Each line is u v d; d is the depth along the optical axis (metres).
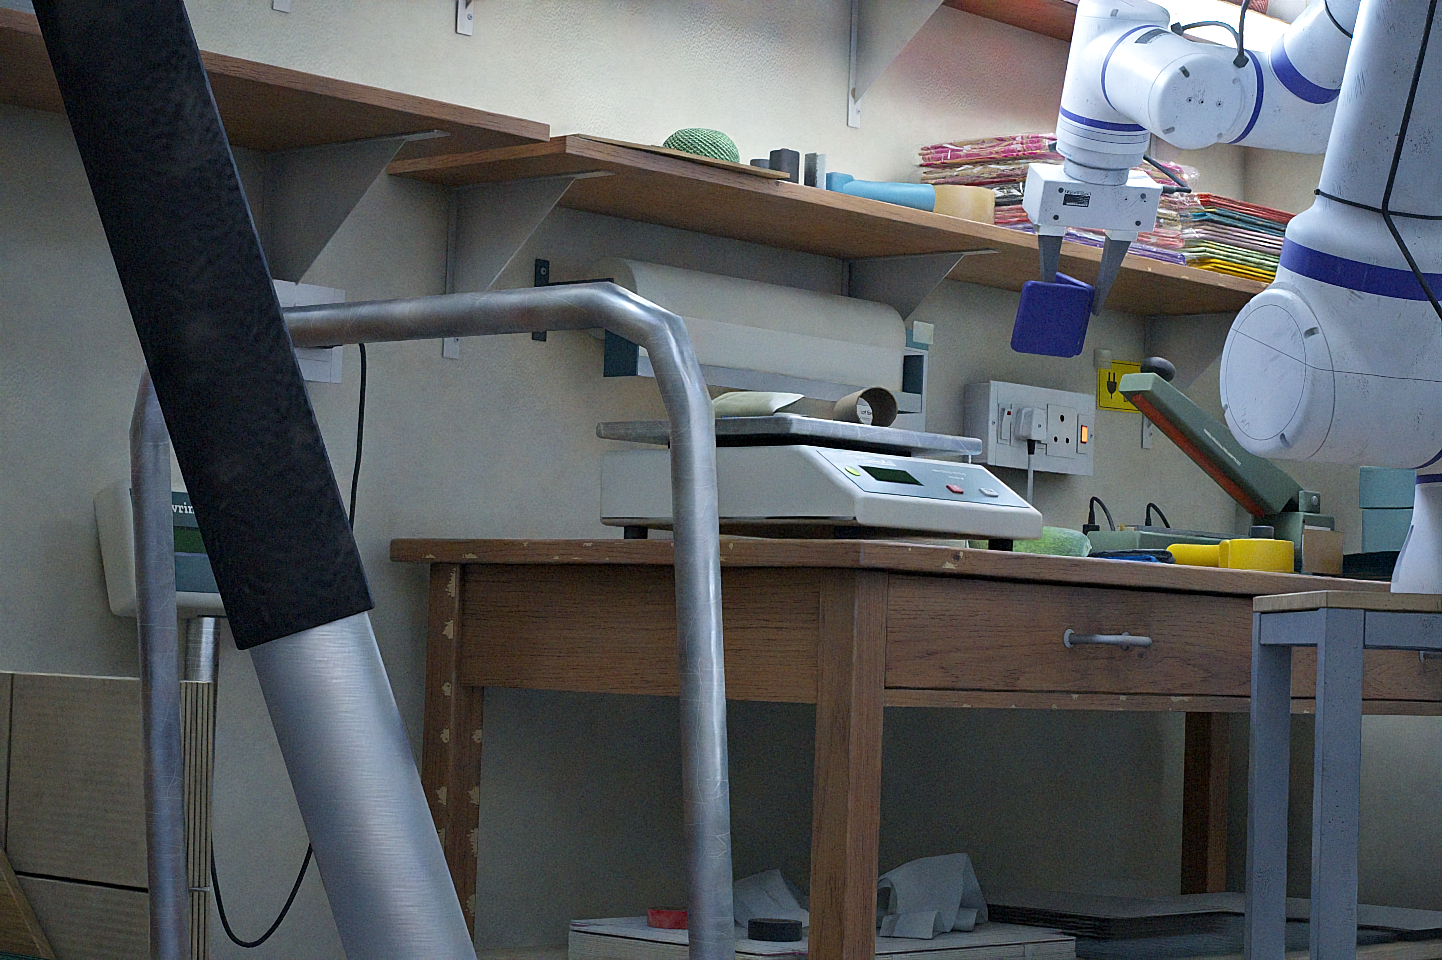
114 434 2.879
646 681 2.882
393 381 3.140
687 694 1.558
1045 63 3.990
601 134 3.372
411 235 3.161
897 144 3.759
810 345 3.435
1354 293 2.693
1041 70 3.983
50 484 2.824
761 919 2.976
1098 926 3.211
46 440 2.821
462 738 3.064
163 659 1.876
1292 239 2.739
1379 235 2.691
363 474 3.108
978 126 3.881
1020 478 3.939
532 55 3.294
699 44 3.493
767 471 2.766
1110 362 4.089
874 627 2.717
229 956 2.973
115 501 2.773
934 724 3.800
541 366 3.298
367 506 3.112
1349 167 2.702
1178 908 3.326
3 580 2.785
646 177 3.090
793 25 3.615
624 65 3.400
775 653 2.771
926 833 3.785
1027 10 3.840
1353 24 2.984
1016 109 3.942
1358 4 2.967
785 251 3.600
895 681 2.741
